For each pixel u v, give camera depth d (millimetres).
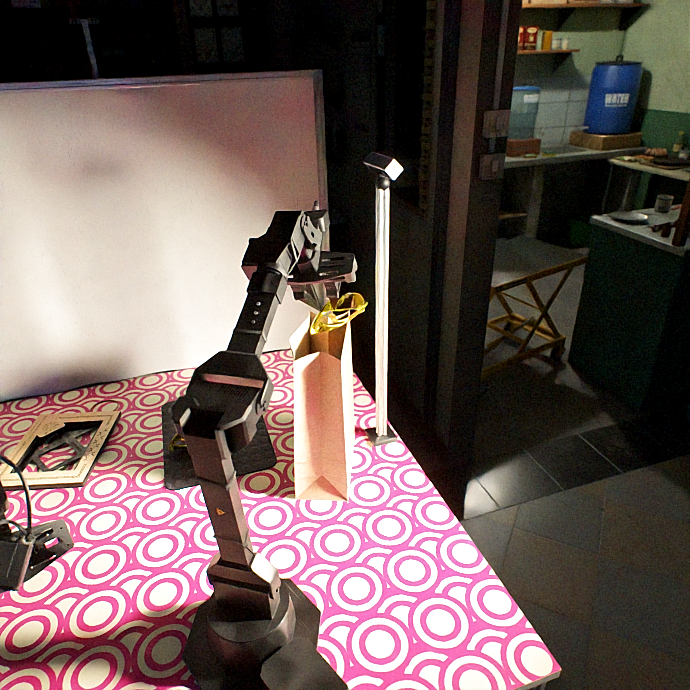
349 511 1080
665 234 2447
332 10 2768
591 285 2890
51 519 1084
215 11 3289
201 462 641
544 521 2126
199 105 1301
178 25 3250
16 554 605
